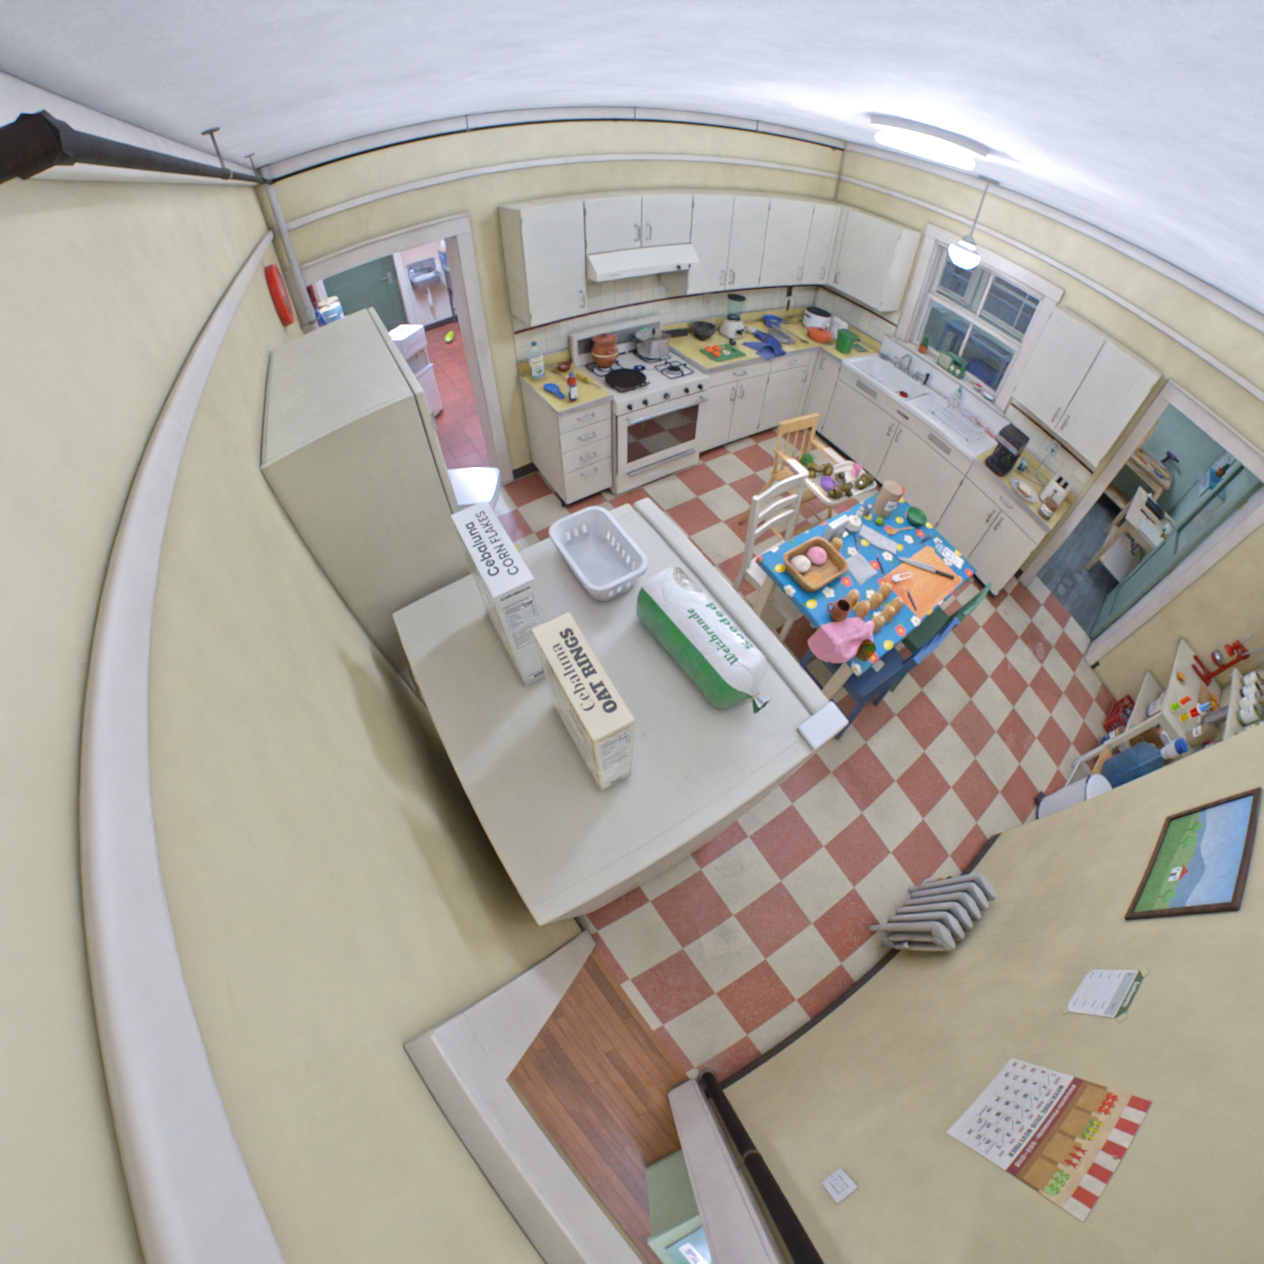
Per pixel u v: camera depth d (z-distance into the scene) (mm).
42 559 144
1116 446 2009
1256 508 1261
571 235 2137
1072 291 1764
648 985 1924
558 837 817
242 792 287
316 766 460
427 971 408
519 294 2418
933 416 2983
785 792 2465
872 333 3472
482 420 3409
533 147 1806
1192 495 2847
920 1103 760
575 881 774
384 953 353
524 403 3268
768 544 3414
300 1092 145
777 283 3076
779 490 2423
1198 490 2736
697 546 3396
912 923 1649
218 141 479
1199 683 1736
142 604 220
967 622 3052
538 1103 1543
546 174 1983
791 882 2192
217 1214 59
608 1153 1386
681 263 2488
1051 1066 563
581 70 647
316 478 752
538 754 903
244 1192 71
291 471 708
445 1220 142
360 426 735
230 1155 79
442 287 5286
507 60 492
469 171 1761
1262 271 397
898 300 2995
